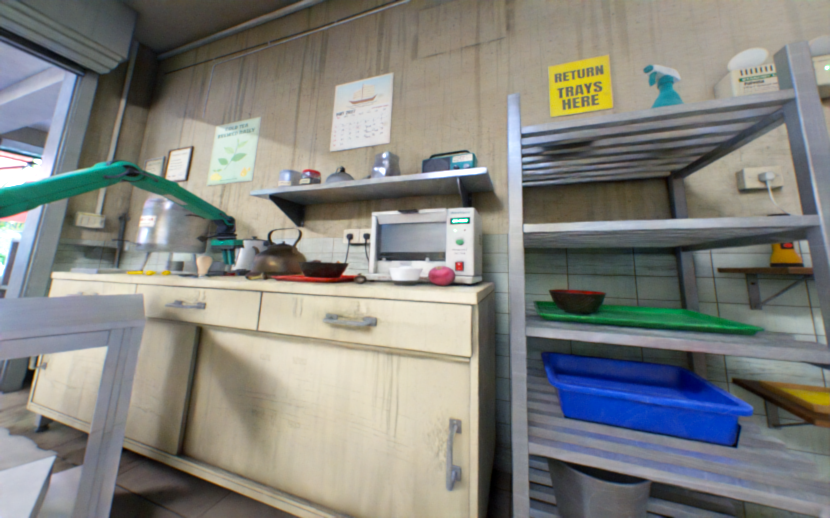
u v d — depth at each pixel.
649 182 0.918
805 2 0.859
